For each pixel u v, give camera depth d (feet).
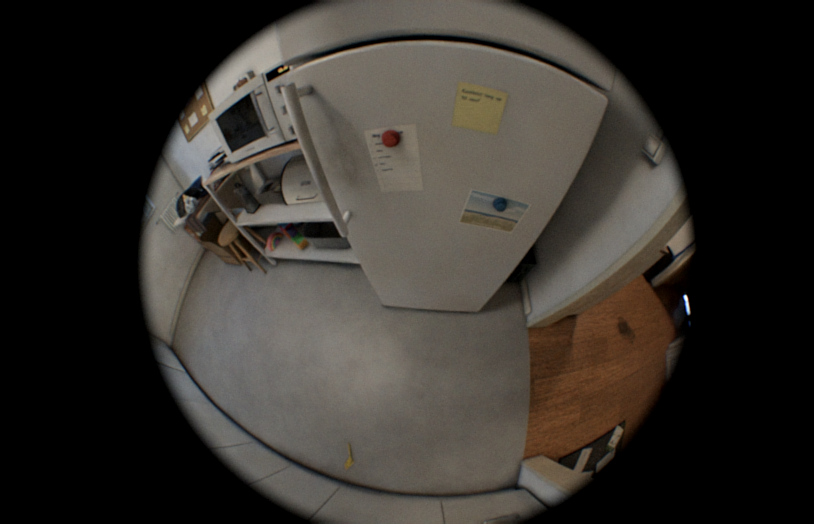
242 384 2.427
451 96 0.660
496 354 2.984
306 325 3.313
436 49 0.456
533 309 3.089
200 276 3.936
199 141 1.813
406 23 0.340
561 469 1.022
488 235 1.510
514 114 0.673
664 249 0.990
